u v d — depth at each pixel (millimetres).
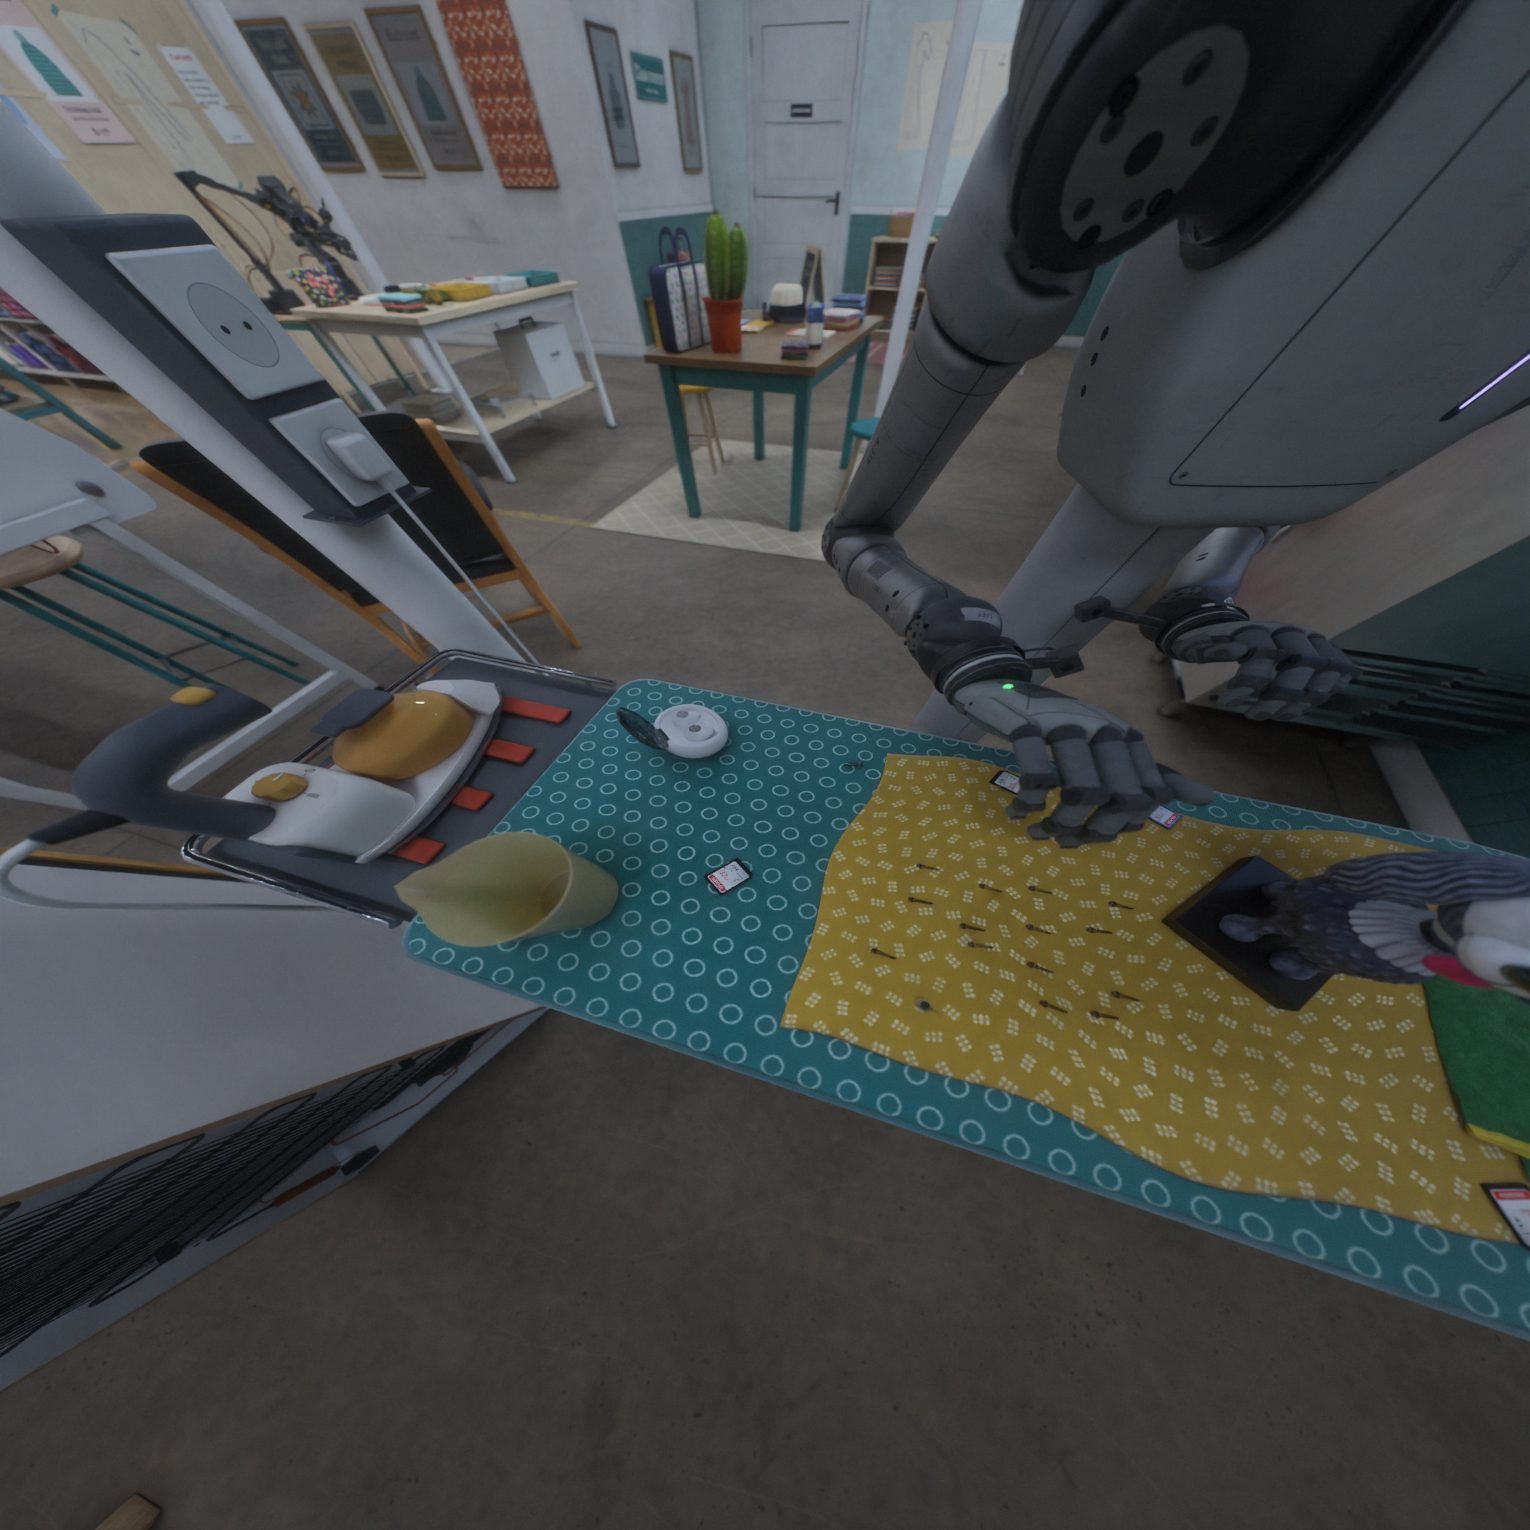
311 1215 792
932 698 769
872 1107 228
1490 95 162
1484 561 790
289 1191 691
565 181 3394
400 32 2947
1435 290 209
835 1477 634
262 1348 702
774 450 2938
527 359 2555
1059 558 438
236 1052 438
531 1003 890
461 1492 626
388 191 3718
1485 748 1179
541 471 2740
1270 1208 206
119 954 454
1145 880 300
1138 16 147
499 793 357
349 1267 754
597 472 2732
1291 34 151
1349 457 284
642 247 3818
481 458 2862
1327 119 169
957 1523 612
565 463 2815
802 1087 235
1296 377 243
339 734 289
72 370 3566
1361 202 188
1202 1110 226
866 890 296
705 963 269
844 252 4450
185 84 2243
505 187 3511
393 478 452
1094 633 515
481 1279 746
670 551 2169
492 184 3515
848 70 3521
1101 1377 687
